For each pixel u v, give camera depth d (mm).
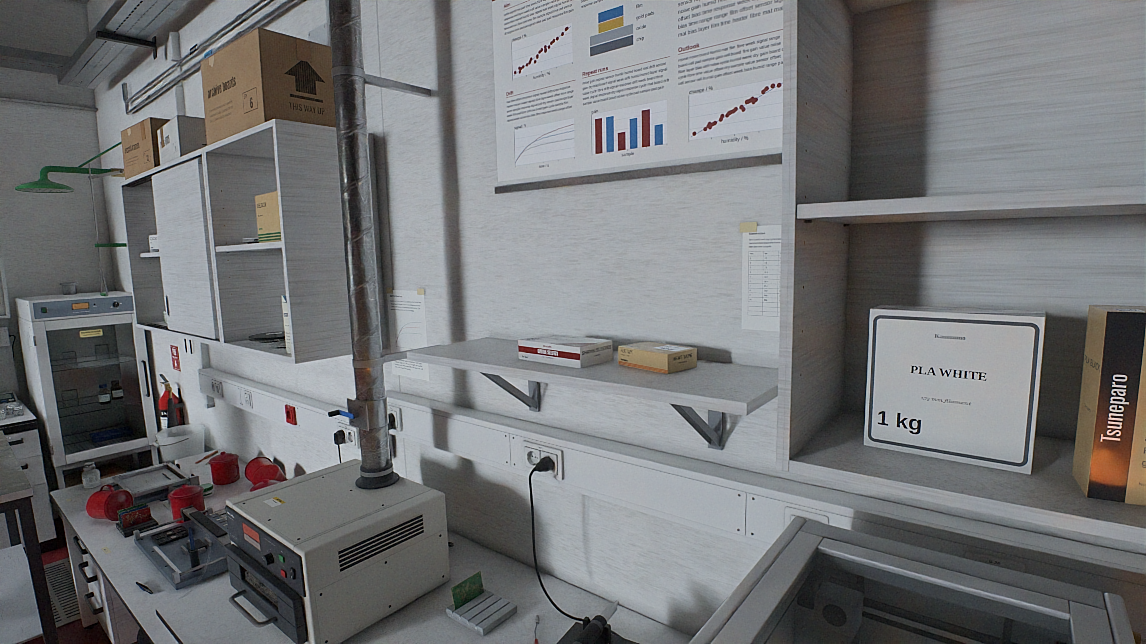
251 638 1354
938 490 690
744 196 1140
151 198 2849
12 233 3820
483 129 1576
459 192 1669
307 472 2531
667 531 1354
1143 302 767
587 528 1513
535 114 1449
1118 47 749
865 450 832
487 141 1572
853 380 1028
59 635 2670
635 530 1413
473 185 1628
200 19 2717
